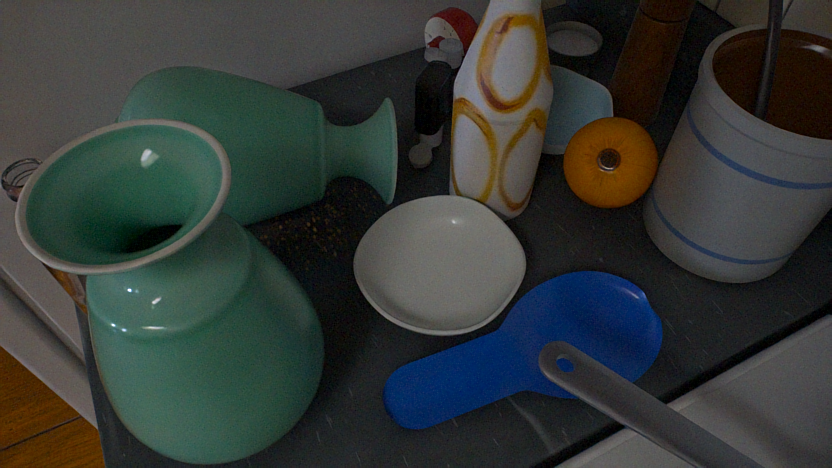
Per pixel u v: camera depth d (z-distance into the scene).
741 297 0.493
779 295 0.494
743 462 0.309
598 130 0.510
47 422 1.362
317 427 0.428
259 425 0.353
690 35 0.601
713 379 0.452
